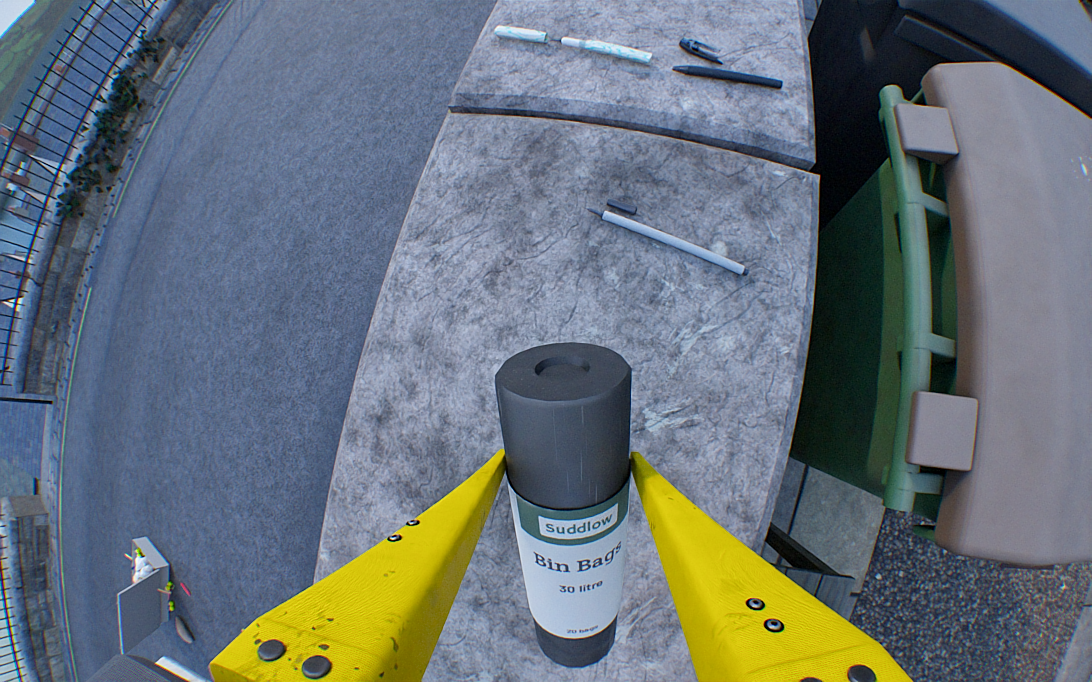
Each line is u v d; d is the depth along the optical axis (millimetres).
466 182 372
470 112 413
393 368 355
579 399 117
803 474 1064
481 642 292
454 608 303
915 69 352
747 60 339
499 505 313
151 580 1332
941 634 798
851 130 535
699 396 297
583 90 367
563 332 328
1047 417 152
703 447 290
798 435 557
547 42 390
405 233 378
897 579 904
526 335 334
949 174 242
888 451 315
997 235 199
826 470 464
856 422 393
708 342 304
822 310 545
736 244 312
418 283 364
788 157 326
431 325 354
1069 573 639
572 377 138
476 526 104
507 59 395
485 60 400
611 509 136
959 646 758
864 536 967
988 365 195
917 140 250
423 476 330
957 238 235
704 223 321
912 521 933
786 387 284
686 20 362
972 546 171
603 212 332
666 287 318
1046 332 162
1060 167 164
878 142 524
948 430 206
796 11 339
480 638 293
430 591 66
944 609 820
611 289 326
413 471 333
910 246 258
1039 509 141
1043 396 157
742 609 54
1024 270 180
